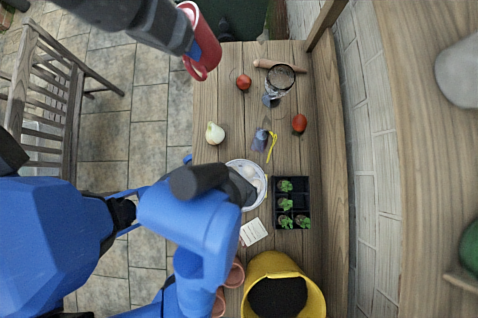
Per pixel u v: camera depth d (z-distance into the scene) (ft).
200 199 0.518
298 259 1.761
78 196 1.087
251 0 2.208
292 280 1.485
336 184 1.506
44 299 0.650
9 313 0.547
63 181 1.039
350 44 1.447
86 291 4.839
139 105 5.135
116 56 5.341
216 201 0.520
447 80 0.386
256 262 1.621
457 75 0.359
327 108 1.631
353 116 1.476
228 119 1.931
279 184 1.688
